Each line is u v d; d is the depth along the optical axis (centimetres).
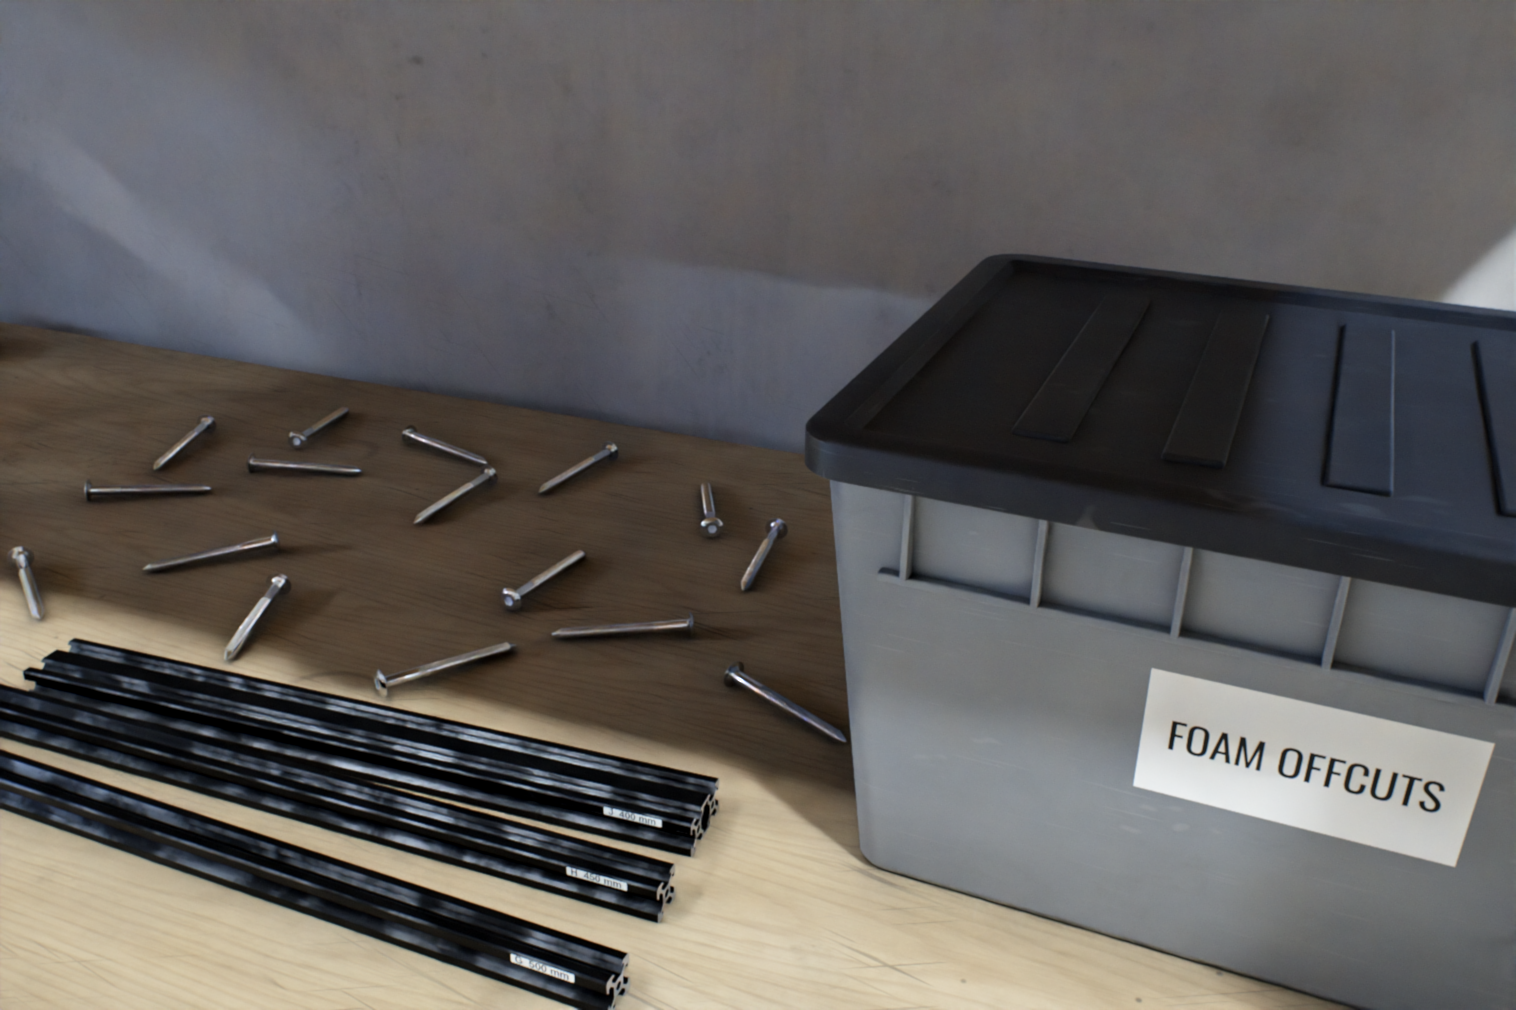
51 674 74.9
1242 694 51.3
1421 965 53.8
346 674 78.9
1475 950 52.4
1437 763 49.4
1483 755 48.5
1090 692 54.1
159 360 128.2
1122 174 96.7
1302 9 88.4
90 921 60.3
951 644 55.8
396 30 114.0
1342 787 51.4
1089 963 58.7
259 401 118.8
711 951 59.1
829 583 89.7
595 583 89.3
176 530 95.7
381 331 127.2
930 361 63.0
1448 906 52.0
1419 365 63.4
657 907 60.8
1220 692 51.7
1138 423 56.2
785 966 58.3
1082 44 94.3
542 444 110.7
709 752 72.4
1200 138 93.8
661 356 116.9
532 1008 56.0
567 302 118.3
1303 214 93.3
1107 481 49.4
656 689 77.9
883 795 61.3
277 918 60.6
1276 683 50.5
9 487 101.9
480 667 79.8
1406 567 45.5
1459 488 50.6
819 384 112.3
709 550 93.9
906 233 104.4
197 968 57.8
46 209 137.0
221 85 122.9
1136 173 96.3
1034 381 60.7
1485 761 48.6
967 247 103.0
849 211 105.4
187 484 100.8
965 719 57.3
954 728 57.8
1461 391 60.2
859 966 58.4
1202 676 51.7
